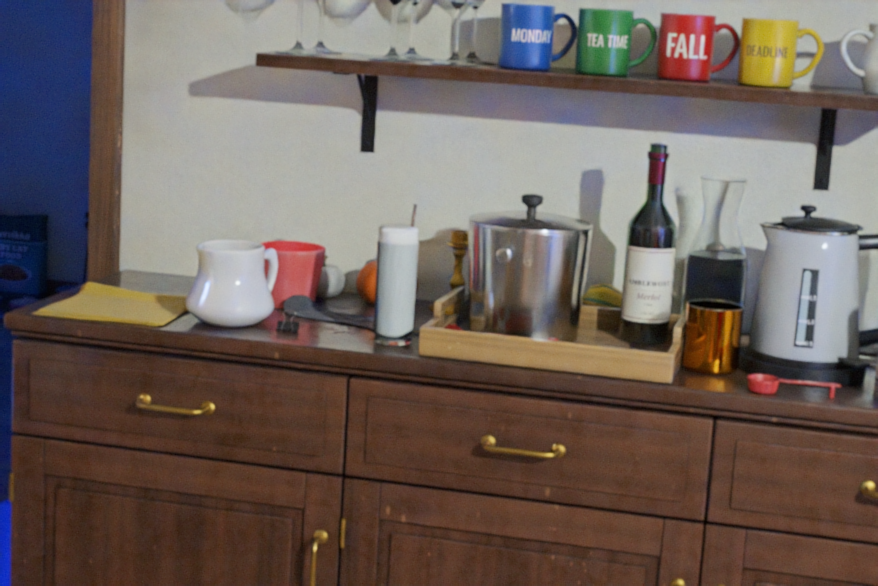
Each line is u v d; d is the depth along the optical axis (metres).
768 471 2.231
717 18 2.577
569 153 2.667
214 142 2.807
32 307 2.512
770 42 2.391
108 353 2.435
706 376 2.318
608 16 2.435
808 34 2.415
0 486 4.353
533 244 2.364
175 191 2.838
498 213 2.448
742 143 2.600
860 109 2.347
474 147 2.702
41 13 6.606
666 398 2.248
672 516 2.277
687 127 2.616
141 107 2.827
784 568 2.251
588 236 2.416
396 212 2.752
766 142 2.591
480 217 2.434
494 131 2.690
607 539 2.303
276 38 2.750
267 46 2.756
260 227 2.813
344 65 2.514
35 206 6.753
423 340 2.332
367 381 2.348
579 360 2.280
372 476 2.370
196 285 2.452
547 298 2.389
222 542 2.445
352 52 2.724
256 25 2.755
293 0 2.733
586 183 2.669
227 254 2.423
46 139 6.692
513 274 2.379
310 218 2.789
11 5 6.630
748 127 2.594
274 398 2.382
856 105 2.347
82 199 6.699
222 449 2.418
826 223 2.309
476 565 2.357
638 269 2.444
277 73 2.760
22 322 2.458
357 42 2.719
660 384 2.253
